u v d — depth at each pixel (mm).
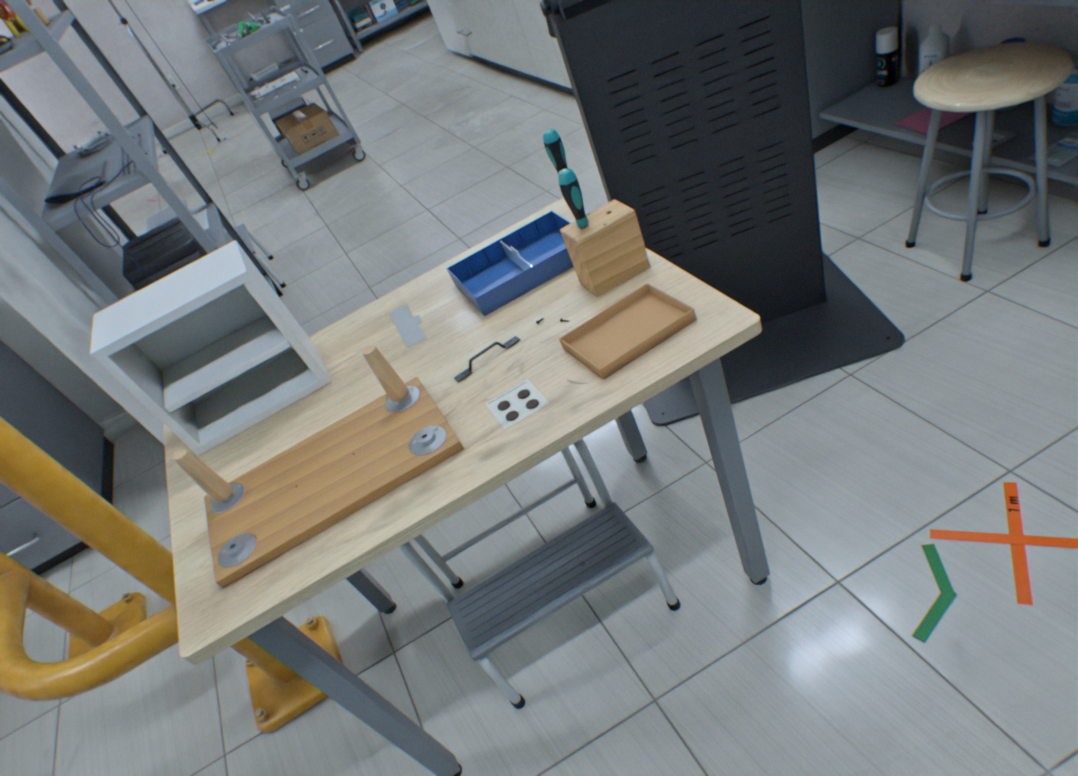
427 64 5423
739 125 1683
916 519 1522
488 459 980
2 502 2170
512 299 1245
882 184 2416
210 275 1126
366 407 1133
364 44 6656
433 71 5231
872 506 1578
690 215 1826
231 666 1857
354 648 1769
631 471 1881
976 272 1980
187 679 1875
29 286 1964
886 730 1260
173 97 6341
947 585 1401
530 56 4012
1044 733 1181
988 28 2268
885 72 2518
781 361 1965
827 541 1554
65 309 2033
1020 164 2004
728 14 1515
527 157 3561
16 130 2607
